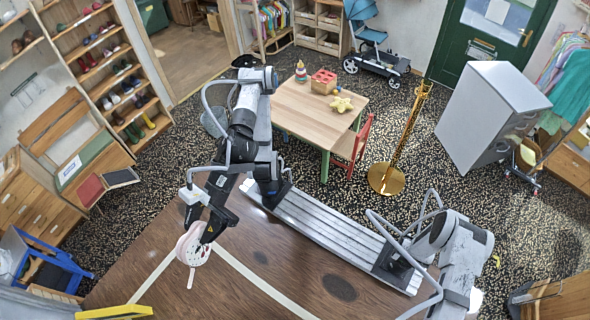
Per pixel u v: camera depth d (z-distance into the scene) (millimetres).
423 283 645
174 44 3826
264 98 681
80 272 1239
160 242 768
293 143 2199
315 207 799
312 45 3169
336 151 1767
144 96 2093
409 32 2522
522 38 1668
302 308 632
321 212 786
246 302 647
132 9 1669
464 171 1837
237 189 901
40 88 1260
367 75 2828
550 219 1487
